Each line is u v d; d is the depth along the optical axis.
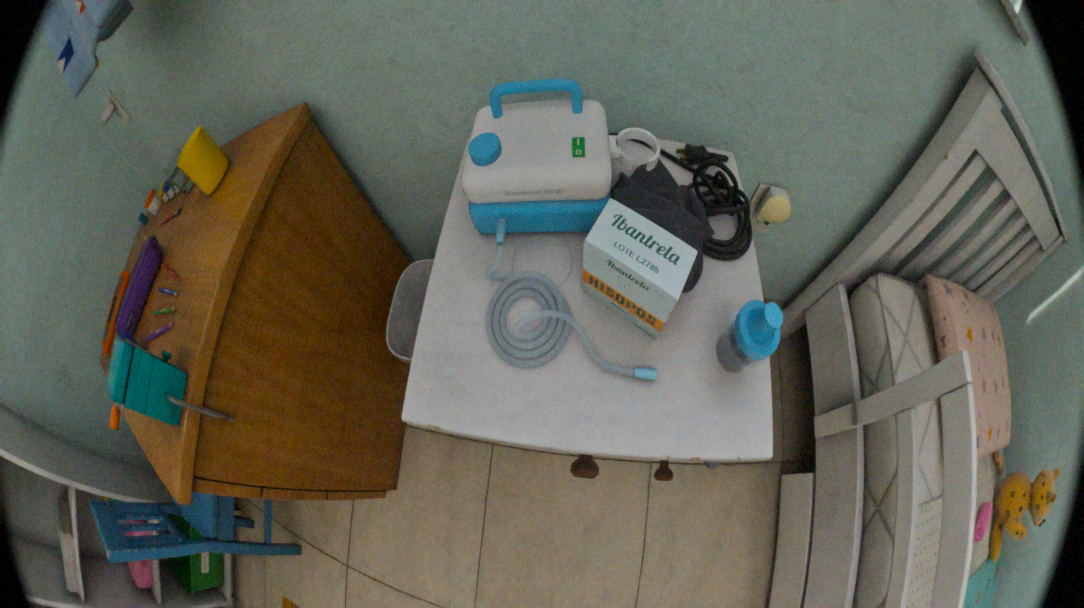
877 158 0.294
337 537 0.741
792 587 0.470
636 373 0.302
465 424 0.315
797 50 0.241
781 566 0.538
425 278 0.735
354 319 0.600
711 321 0.317
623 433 0.295
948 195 0.204
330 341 0.530
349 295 0.579
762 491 0.660
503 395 0.320
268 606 0.661
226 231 0.307
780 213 0.429
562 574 0.671
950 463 0.149
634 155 0.399
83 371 0.270
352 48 0.334
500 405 0.317
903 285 0.373
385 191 0.613
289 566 0.712
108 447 0.348
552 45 0.336
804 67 0.254
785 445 0.685
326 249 0.501
